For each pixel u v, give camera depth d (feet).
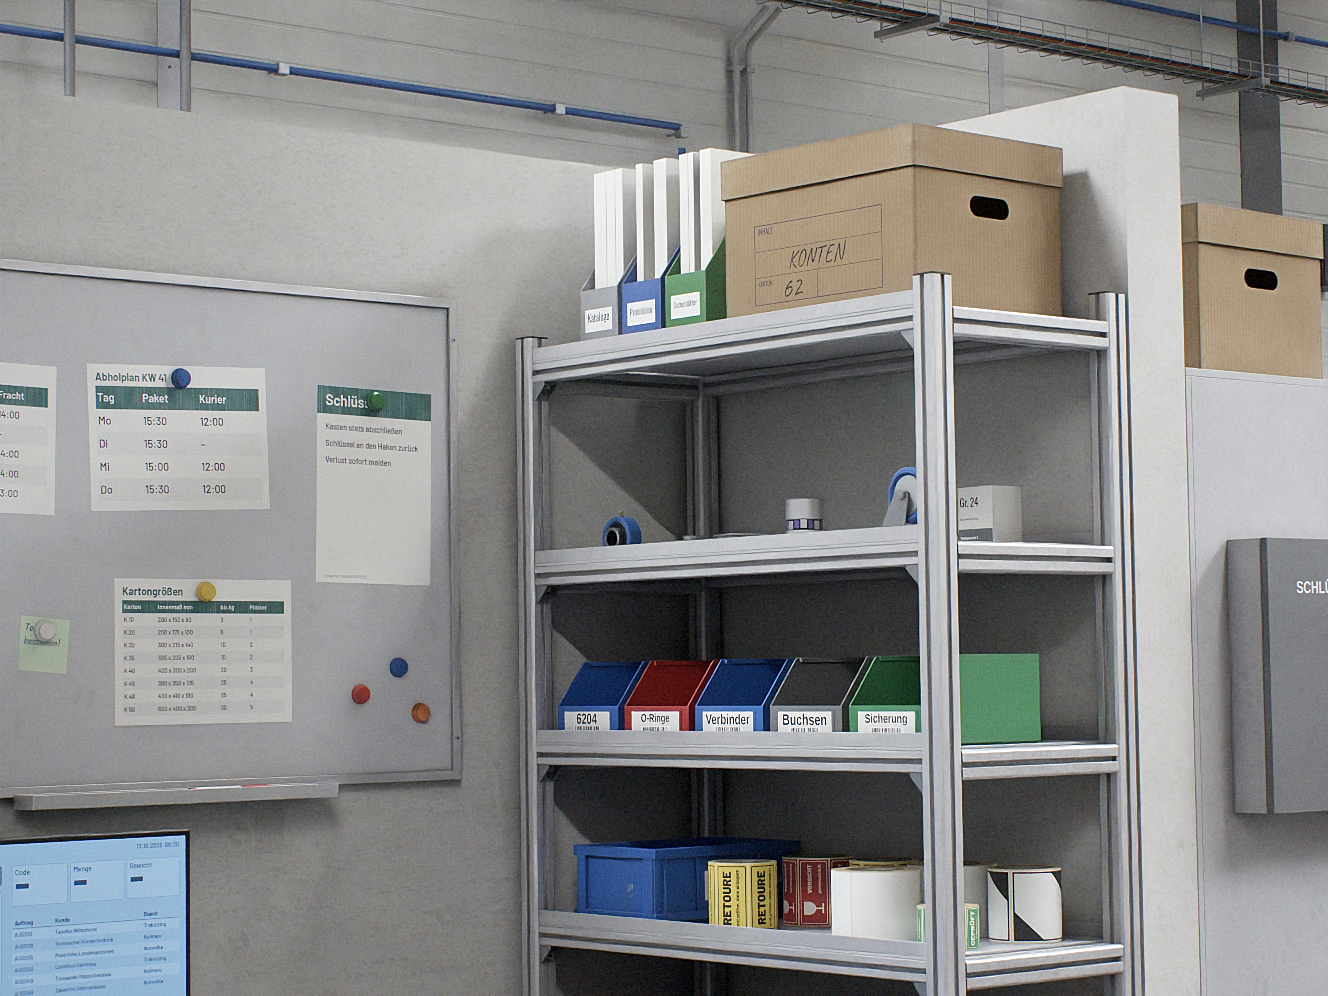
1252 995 13.986
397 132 25.326
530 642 14.994
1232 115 32.776
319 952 14.269
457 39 25.805
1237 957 13.930
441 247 14.990
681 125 27.136
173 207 13.976
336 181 14.593
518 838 15.092
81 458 13.528
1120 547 13.555
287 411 14.273
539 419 15.132
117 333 13.688
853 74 28.953
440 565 14.815
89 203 13.684
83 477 13.529
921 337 12.896
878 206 13.338
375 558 14.558
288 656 14.195
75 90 22.932
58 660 13.391
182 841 12.996
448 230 15.025
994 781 14.258
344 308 14.525
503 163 15.281
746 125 27.900
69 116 13.642
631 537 14.846
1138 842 13.547
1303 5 33.731
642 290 14.756
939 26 28.773
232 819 13.994
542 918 14.875
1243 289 14.552
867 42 29.105
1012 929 13.363
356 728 14.428
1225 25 32.428
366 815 14.492
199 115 14.099
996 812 14.241
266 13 24.524
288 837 14.192
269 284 14.225
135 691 13.640
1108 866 13.492
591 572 14.700
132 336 13.739
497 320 15.196
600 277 15.152
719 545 13.911
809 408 15.355
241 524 14.067
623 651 15.616
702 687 14.253
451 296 15.013
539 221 15.414
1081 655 13.850
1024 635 14.134
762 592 15.595
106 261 13.724
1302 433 14.484
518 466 15.117
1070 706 13.894
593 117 26.472
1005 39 29.336
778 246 13.822
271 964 14.088
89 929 12.673
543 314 15.395
